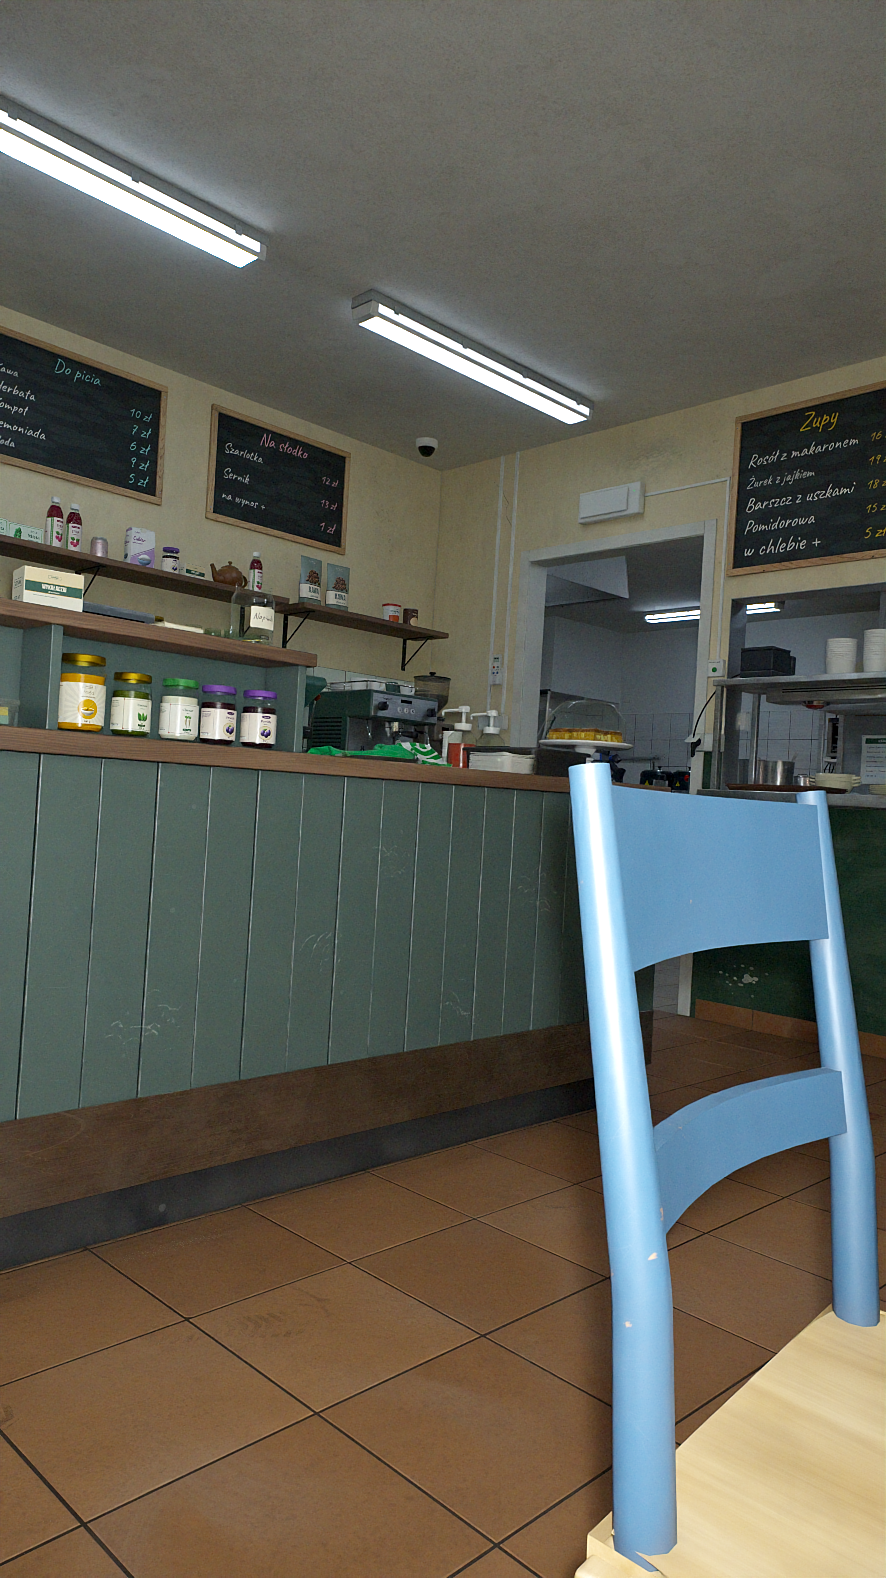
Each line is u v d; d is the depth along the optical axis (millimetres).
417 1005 2464
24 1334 1623
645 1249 559
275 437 4911
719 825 763
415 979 2456
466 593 5513
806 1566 552
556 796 2798
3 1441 1365
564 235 3303
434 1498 1298
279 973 2182
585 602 6205
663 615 9125
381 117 2795
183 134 2920
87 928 1885
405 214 3237
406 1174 2386
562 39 2483
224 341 4218
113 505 4374
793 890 821
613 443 4892
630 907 611
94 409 4293
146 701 1972
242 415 4771
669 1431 557
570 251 3393
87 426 4274
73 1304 1721
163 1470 1321
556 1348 1665
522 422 4898
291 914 2199
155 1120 1991
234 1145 2117
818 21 2393
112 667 2022
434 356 4040
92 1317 1682
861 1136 820
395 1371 1571
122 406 4377
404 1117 2443
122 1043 1942
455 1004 2556
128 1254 1909
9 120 2828
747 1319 1801
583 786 590
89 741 1859
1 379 4033
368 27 2482
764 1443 654
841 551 4086
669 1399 559
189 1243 1967
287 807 2183
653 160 2909
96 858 1895
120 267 3678
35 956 1821
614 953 578
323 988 2268
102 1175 1920
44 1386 1488
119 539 4397
